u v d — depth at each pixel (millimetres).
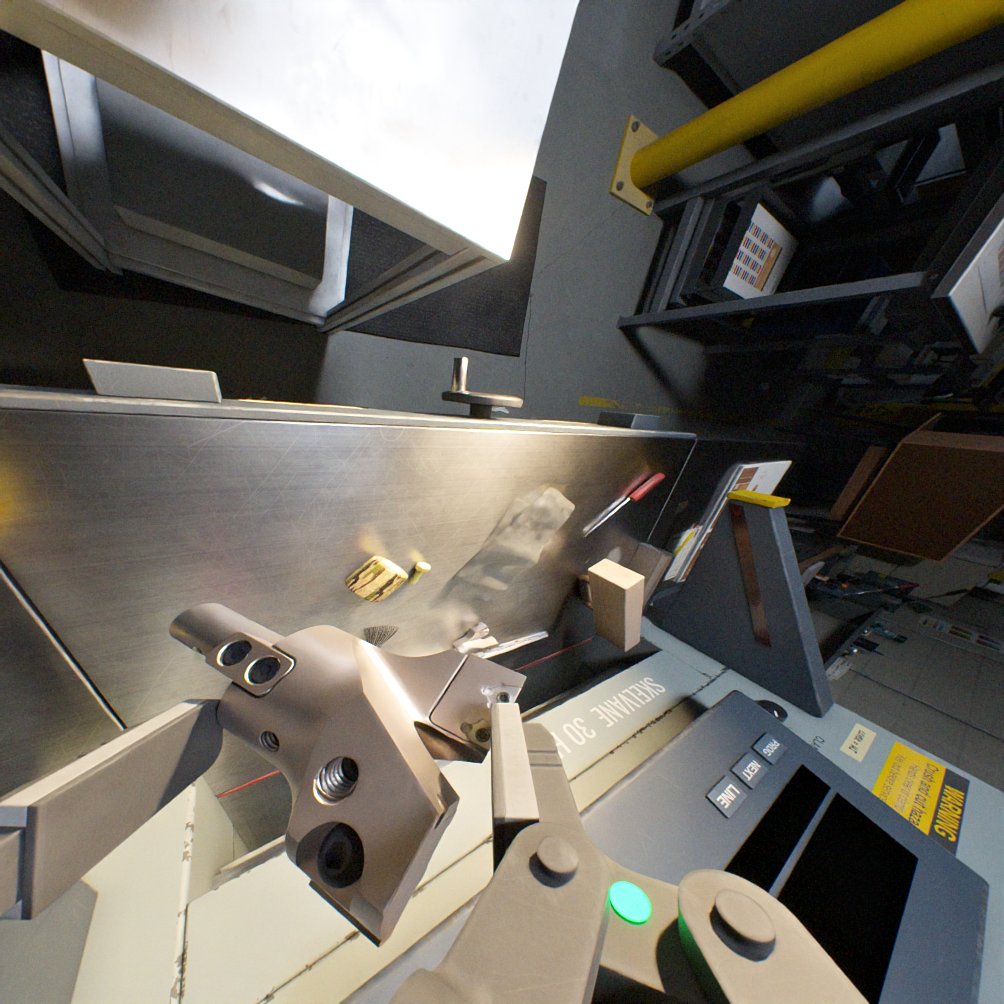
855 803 408
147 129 526
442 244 352
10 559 238
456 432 363
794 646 589
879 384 2193
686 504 743
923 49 696
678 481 670
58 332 736
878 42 713
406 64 251
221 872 403
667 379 1836
